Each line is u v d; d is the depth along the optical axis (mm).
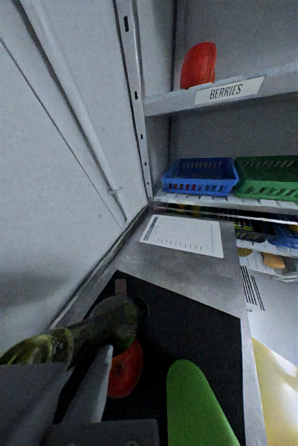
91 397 63
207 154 707
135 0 197
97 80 213
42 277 220
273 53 392
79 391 67
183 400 134
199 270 343
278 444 229
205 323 251
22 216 169
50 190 192
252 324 752
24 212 169
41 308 235
